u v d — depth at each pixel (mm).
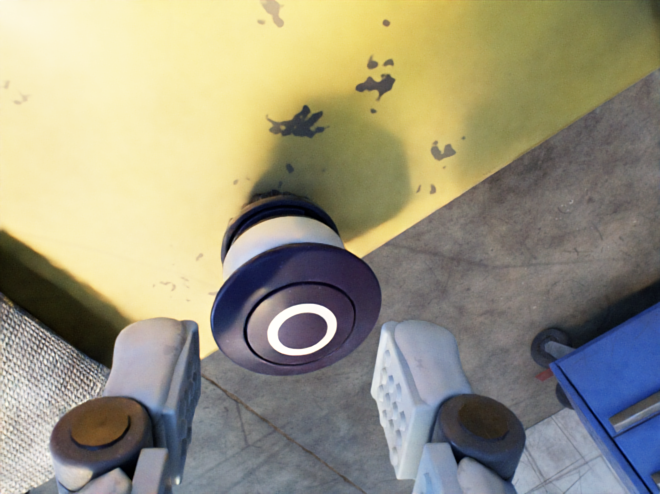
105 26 114
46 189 131
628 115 1334
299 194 147
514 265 1547
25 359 133
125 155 130
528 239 1500
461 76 138
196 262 153
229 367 1528
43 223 136
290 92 130
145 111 125
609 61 145
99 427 75
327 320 116
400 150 146
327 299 113
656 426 1332
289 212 132
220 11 117
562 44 139
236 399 1615
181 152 133
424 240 1419
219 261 154
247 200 145
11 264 140
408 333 98
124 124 126
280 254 108
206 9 116
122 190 135
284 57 125
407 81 135
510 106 146
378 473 2021
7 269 141
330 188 148
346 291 115
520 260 1541
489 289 1581
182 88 124
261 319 112
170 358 88
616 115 1326
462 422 81
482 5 129
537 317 1703
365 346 1603
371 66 131
